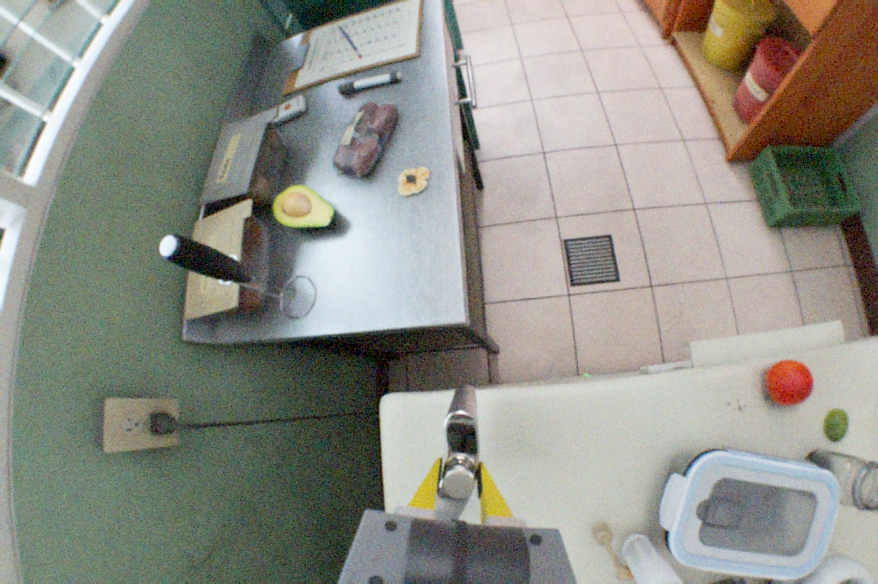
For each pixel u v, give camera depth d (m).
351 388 1.043
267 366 0.689
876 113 0.691
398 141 0.521
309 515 0.735
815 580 0.203
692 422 0.341
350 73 0.589
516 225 1.349
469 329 0.621
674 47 1.348
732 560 0.235
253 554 0.538
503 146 1.441
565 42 1.498
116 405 0.328
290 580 0.613
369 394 1.160
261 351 0.677
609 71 1.402
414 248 0.472
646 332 1.146
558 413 0.383
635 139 1.302
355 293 0.479
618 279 1.208
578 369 1.181
